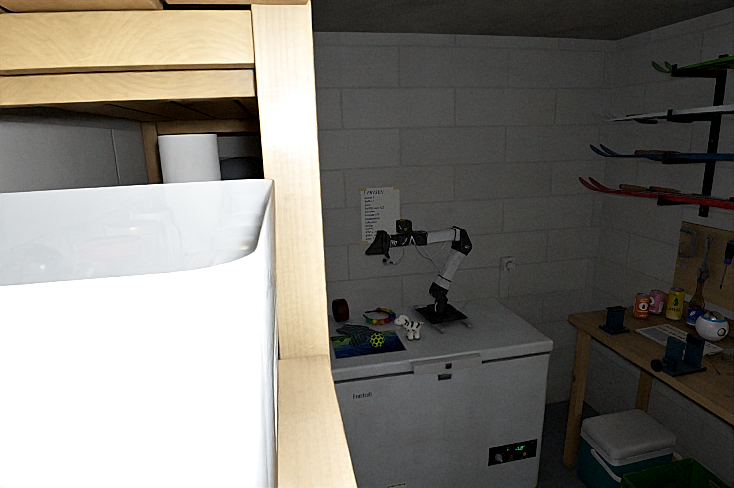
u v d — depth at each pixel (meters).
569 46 2.243
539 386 1.909
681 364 1.538
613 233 2.431
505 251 2.449
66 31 0.286
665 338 1.753
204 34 0.304
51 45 0.286
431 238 2.002
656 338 1.757
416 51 2.099
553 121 2.324
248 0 0.289
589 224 2.518
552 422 2.588
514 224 2.421
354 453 1.800
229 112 1.030
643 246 2.222
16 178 0.631
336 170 2.159
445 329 2.015
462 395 1.838
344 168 2.164
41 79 0.325
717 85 1.733
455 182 2.295
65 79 0.328
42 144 0.710
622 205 2.347
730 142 1.717
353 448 1.793
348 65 2.054
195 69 0.345
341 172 2.166
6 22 0.277
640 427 2.009
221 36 0.306
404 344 1.881
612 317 1.840
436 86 2.158
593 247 2.560
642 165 2.187
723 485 1.720
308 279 0.354
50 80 0.326
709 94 1.788
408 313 2.216
